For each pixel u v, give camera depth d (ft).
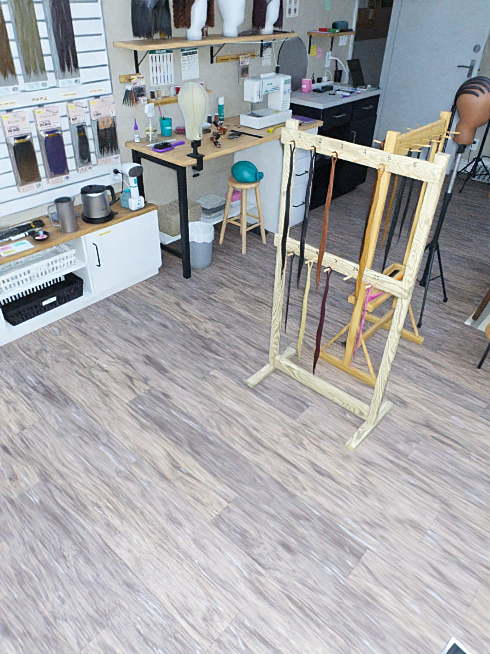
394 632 4.923
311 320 9.369
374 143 18.172
